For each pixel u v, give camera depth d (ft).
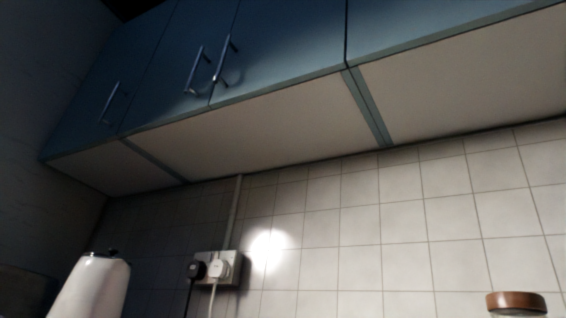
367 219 2.660
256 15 3.114
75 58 4.656
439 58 2.080
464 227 2.290
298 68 2.388
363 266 2.484
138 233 3.960
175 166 3.648
